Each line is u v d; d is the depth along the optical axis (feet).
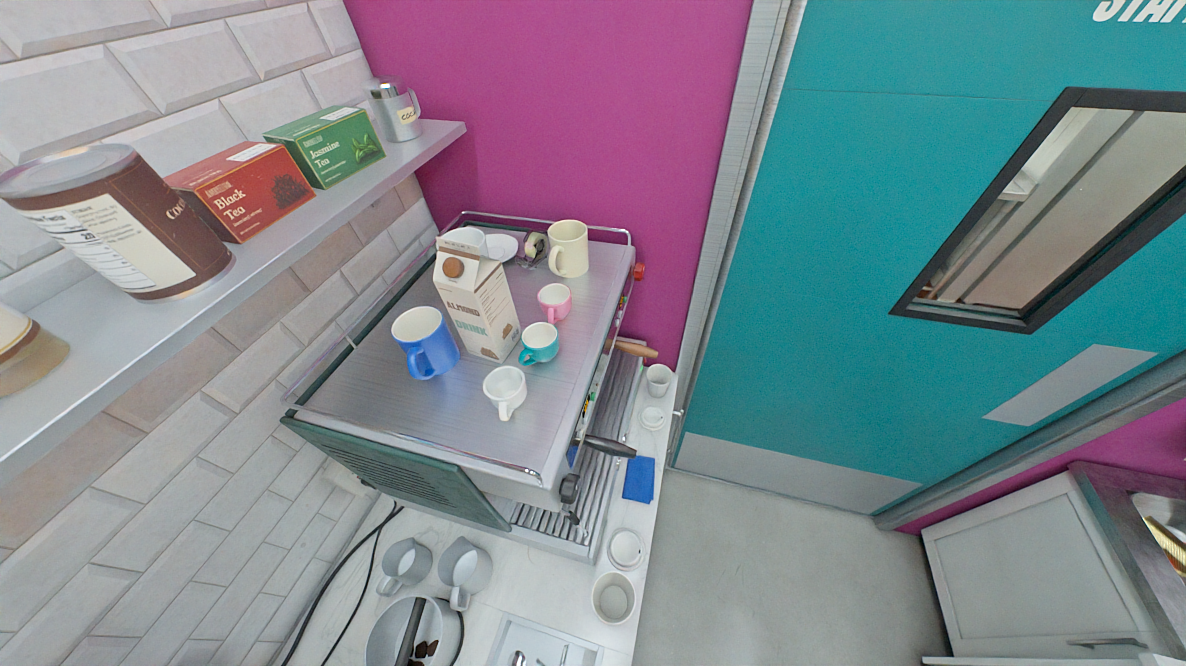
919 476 4.471
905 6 1.684
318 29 2.082
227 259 1.404
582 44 2.027
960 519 4.562
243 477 2.103
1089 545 3.200
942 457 4.075
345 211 1.715
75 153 1.171
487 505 2.054
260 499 2.226
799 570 5.207
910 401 3.559
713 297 3.291
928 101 1.906
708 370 4.028
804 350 3.433
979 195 2.152
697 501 5.892
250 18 1.773
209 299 1.299
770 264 2.862
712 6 1.772
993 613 3.935
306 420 1.878
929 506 4.623
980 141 1.968
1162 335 2.455
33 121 1.241
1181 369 2.501
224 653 2.159
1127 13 1.520
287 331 2.213
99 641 1.622
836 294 2.902
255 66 1.829
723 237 2.663
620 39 1.965
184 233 1.254
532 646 2.600
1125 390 2.799
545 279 2.546
